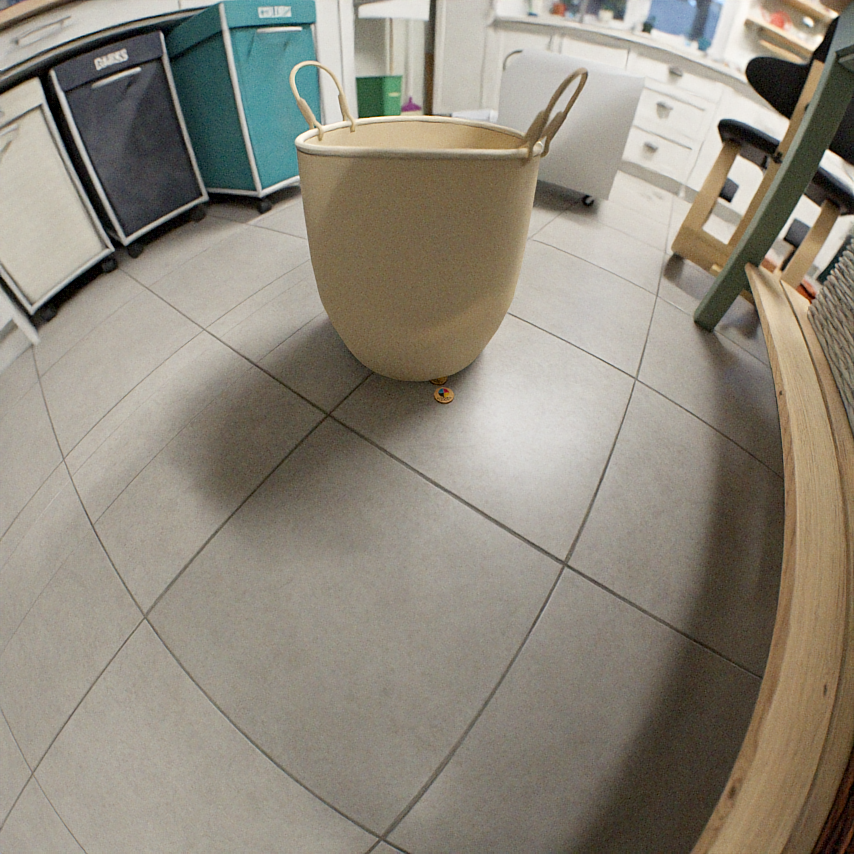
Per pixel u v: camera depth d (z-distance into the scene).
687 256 0.768
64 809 0.136
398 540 0.407
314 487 0.440
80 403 0.508
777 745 0.103
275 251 0.790
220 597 0.353
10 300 0.521
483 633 0.350
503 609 0.365
